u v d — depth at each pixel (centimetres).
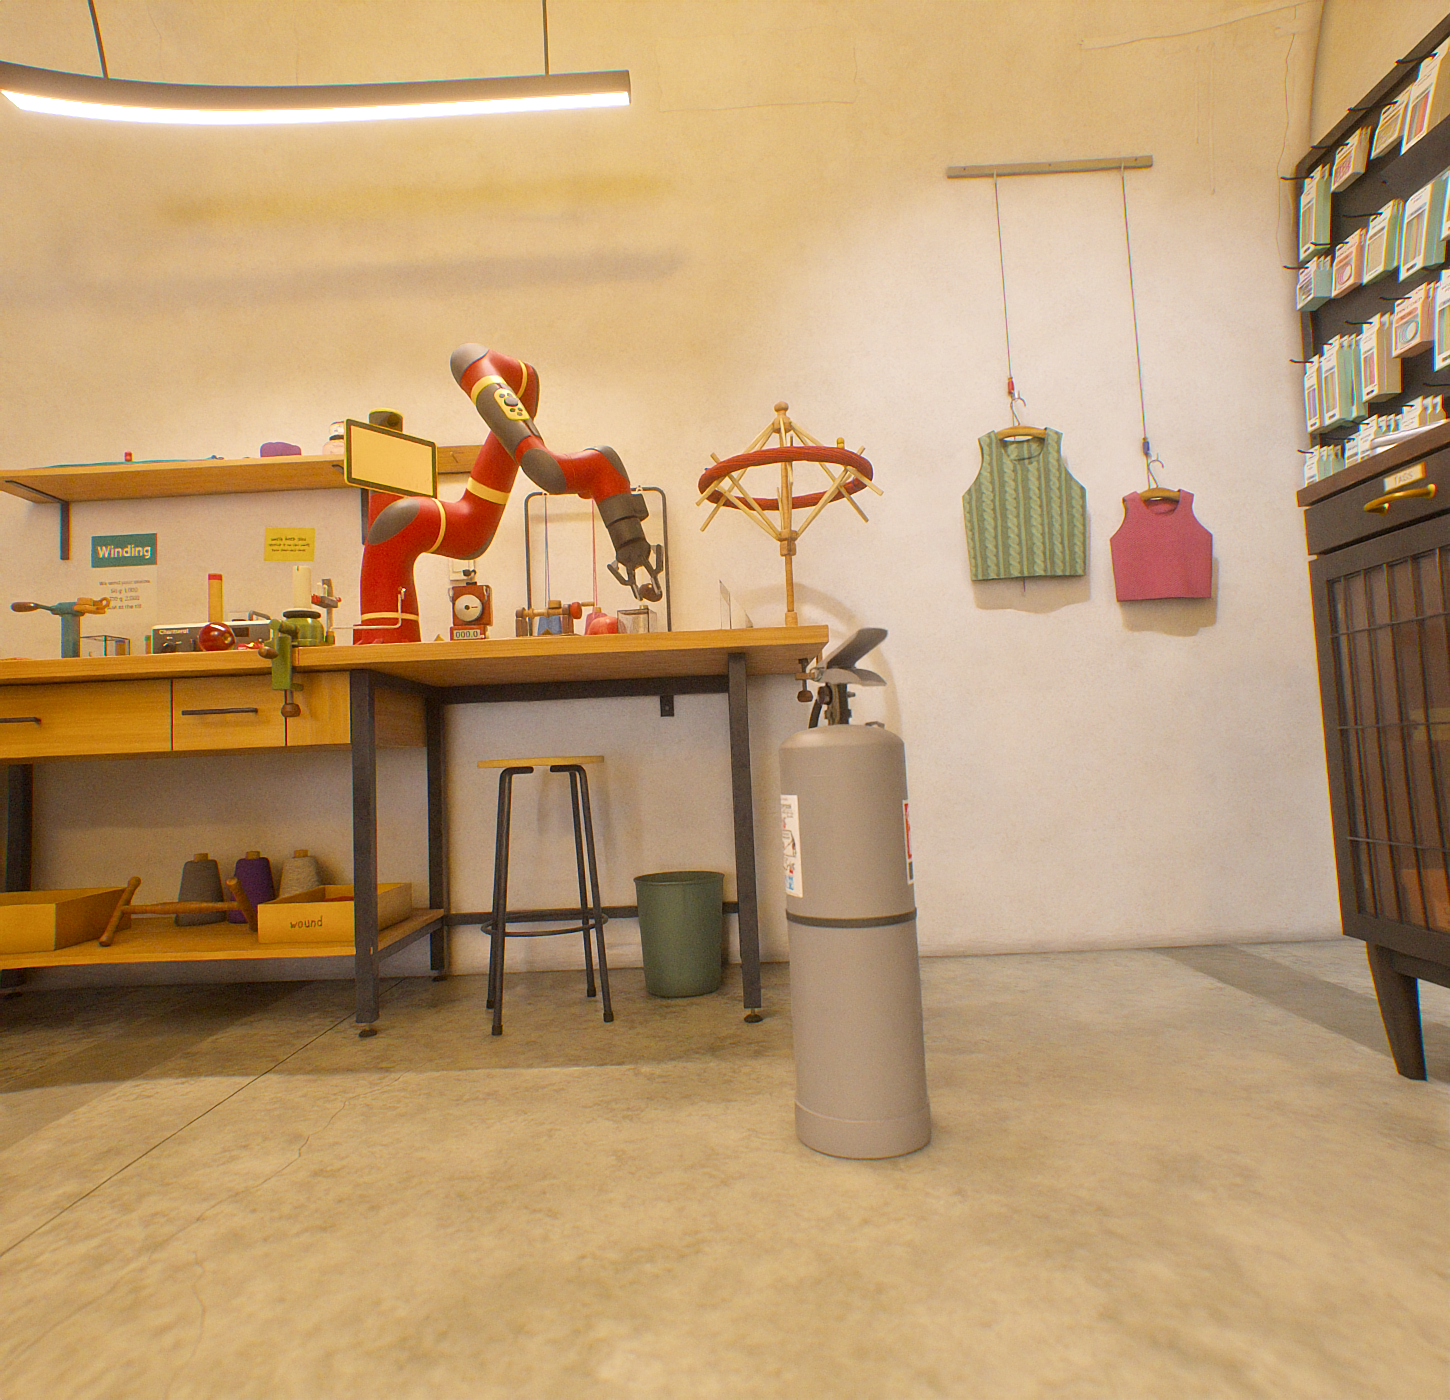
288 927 219.4
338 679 214.9
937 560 275.1
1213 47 284.2
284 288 286.4
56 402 285.6
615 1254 111.1
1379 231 244.0
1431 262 229.5
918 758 270.9
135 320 286.9
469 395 214.4
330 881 272.7
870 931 137.3
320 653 204.5
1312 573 171.2
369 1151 144.8
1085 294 279.9
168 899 273.5
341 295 285.8
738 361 281.1
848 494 245.7
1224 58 284.0
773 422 237.2
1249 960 243.7
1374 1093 153.0
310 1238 118.1
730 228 284.2
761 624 275.0
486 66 290.1
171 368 285.5
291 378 284.2
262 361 284.9
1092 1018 199.0
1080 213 281.8
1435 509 142.7
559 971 267.5
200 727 214.9
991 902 267.4
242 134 290.4
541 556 278.2
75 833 275.6
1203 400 276.6
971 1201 120.3
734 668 213.0
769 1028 202.2
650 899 234.5
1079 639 272.3
